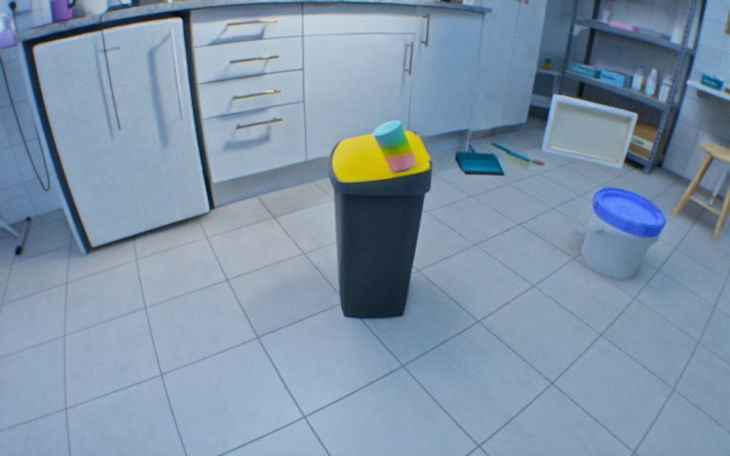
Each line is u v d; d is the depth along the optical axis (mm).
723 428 750
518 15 2154
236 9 1230
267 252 1404
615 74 2328
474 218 1671
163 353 975
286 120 1591
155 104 1207
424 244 1489
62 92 983
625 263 1287
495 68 2274
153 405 831
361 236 961
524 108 2655
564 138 2414
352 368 990
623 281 1323
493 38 2135
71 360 899
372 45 1636
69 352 921
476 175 2062
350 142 1081
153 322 1068
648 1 2128
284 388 923
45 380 823
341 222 943
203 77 1294
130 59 1076
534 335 1100
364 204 906
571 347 1055
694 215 1844
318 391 923
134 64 1093
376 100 1805
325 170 1919
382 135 818
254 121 1508
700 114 2113
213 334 1054
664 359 990
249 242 1452
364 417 866
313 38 1465
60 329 988
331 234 1521
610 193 1400
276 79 1470
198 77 1283
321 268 1341
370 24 1573
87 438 715
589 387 928
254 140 1551
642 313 1171
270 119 1545
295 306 1177
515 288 1284
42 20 1173
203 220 1571
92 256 1315
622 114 2167
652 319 1143
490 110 2444
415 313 1174
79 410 773
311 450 784
